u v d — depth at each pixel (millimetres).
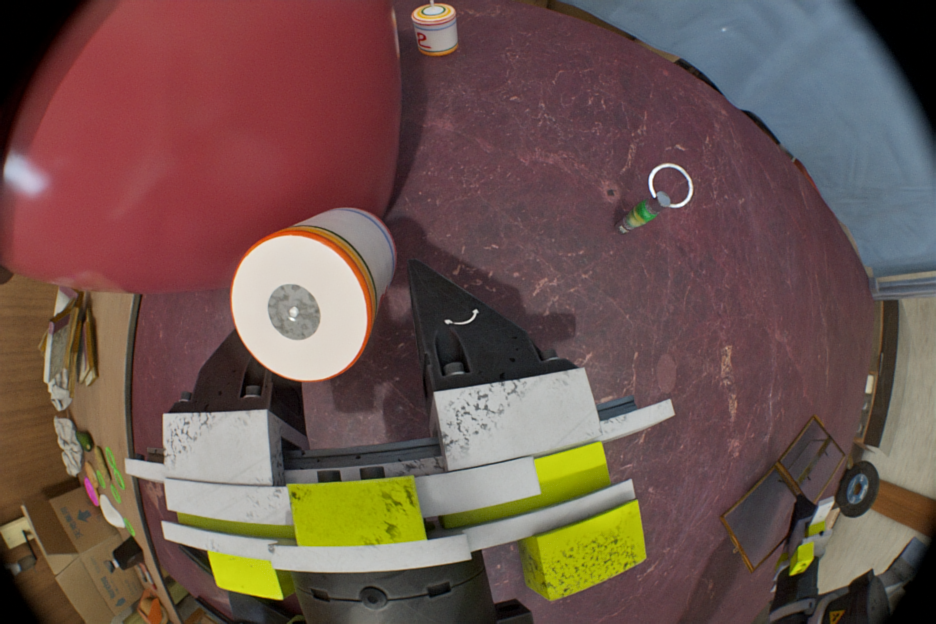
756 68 149
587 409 90
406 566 58
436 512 73
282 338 81
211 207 82
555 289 254
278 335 81
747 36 118
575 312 253
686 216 248
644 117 248
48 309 321
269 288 75
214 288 143
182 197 68
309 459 90
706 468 250
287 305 78
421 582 60
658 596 252
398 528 62
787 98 156
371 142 138
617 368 253
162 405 269
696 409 250
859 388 232
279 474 77
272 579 74
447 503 74
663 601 252
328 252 73
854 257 230
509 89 252
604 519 73
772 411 246
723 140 244
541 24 249
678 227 249
